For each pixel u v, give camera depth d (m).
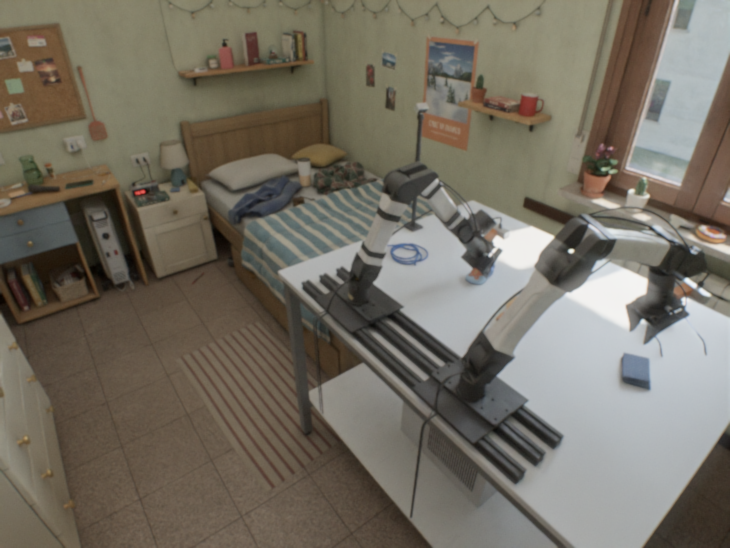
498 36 2.216
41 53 2.385
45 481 1.432
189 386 2.265
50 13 2.336
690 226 1.714
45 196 2.425
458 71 2.492
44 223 2.447
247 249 2.552
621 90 1.838
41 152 2.608
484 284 1.497
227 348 2.499
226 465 1.892
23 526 1.254
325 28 3.340
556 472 0.917
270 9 3.059
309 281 1.453
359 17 2.995
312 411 2.138
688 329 1.302
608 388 1.111
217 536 1.638
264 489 1.801
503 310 1.379
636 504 0.853
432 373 1.094
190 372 2.341
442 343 1.208
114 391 2.226
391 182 1.176
